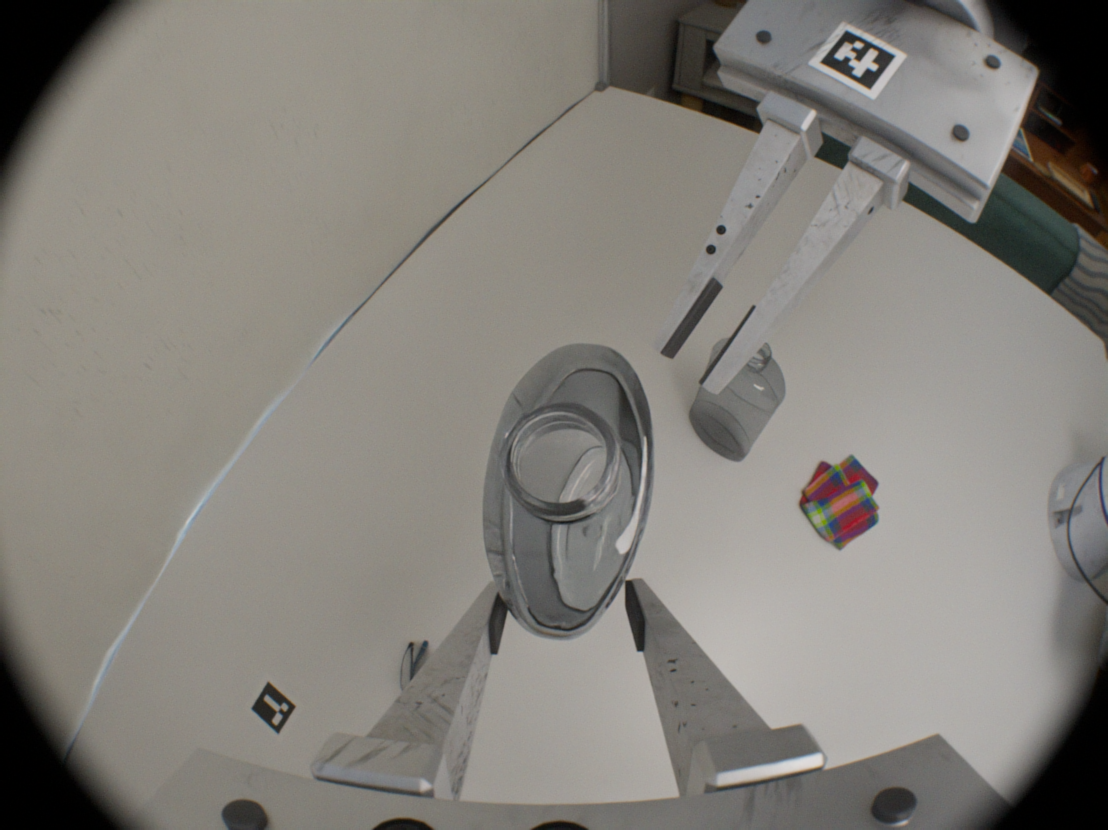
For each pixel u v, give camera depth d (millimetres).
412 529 609
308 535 608
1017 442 613
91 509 444
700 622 546
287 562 592
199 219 448
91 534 450
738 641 532
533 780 472
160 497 553
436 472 641
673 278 765
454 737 84
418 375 706
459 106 723
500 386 692
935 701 465
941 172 128
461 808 53
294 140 507
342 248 675
